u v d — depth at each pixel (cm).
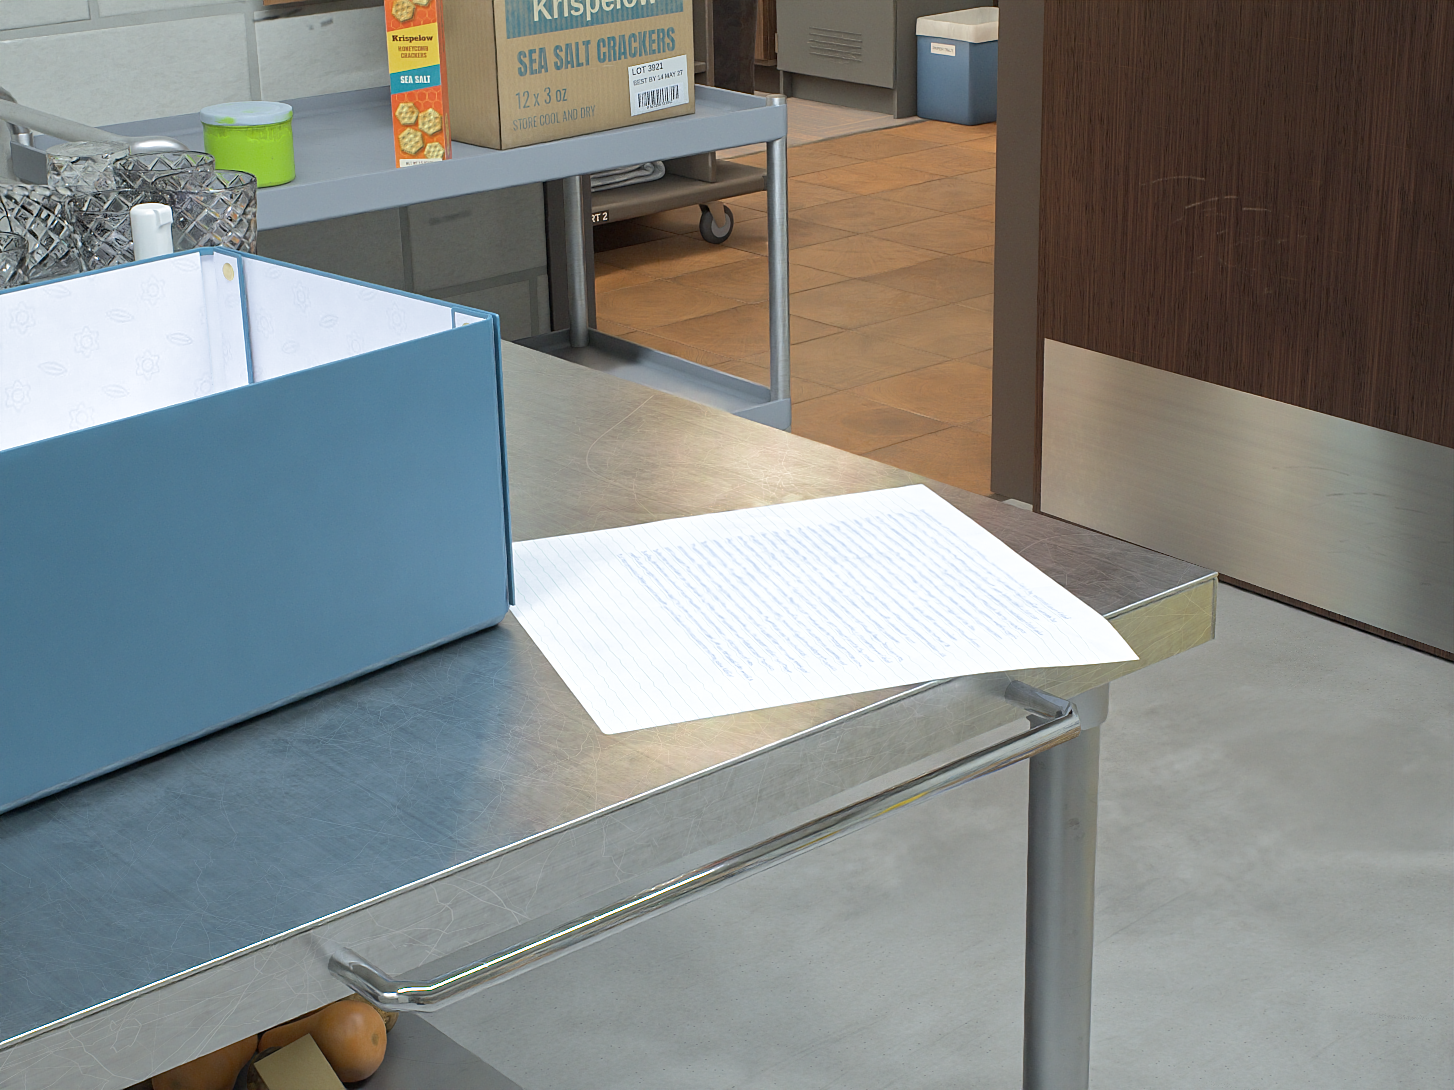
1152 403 387.0
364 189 256.3
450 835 111.9
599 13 282.3
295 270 141.4
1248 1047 259.8
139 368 144.8
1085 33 380.1
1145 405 388.3
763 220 631.7
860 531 148.2
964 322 534.2
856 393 486.2
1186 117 368.1
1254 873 295.9
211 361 148.5
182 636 119.3
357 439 124.4
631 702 125.3
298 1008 105.3
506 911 111.7
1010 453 422.8
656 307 552.1
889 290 561.6
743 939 283.6
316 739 122.1
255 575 121.6
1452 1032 261.8
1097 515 402.5
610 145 274.5
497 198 328.2
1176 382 381.9
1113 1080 254.5
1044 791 144.8
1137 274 383.3
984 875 296.8
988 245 600.4
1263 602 377.5
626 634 133.9
